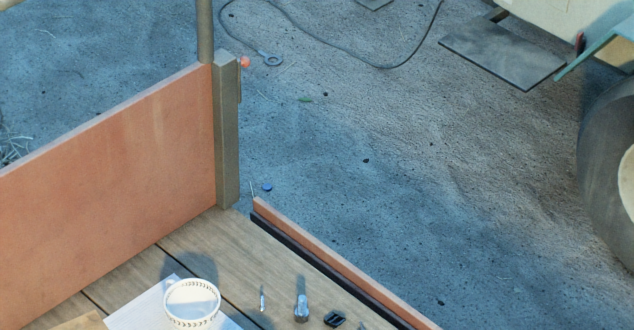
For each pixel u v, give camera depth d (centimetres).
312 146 414.8
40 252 250.6
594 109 352.5
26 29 460.8
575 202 398.1
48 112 424.7
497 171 407.9
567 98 437.7
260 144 414.9
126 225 267.1
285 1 479.2
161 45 455.4
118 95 432.6
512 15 404.1
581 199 399.3
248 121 423.9
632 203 361.1
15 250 244.7
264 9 474.8
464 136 420.9
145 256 274.9
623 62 363.8
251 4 477.1
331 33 464.0
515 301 364.4
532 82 369.8
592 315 360.9
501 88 441.1
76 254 259.4
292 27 466.2
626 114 341.3
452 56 454.7
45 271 254.8
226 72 261.2
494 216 391.6
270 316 262.6
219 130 271.2
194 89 261.0
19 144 411.7
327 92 436.9
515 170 409.0
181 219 281.0
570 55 383.1
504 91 439.9
